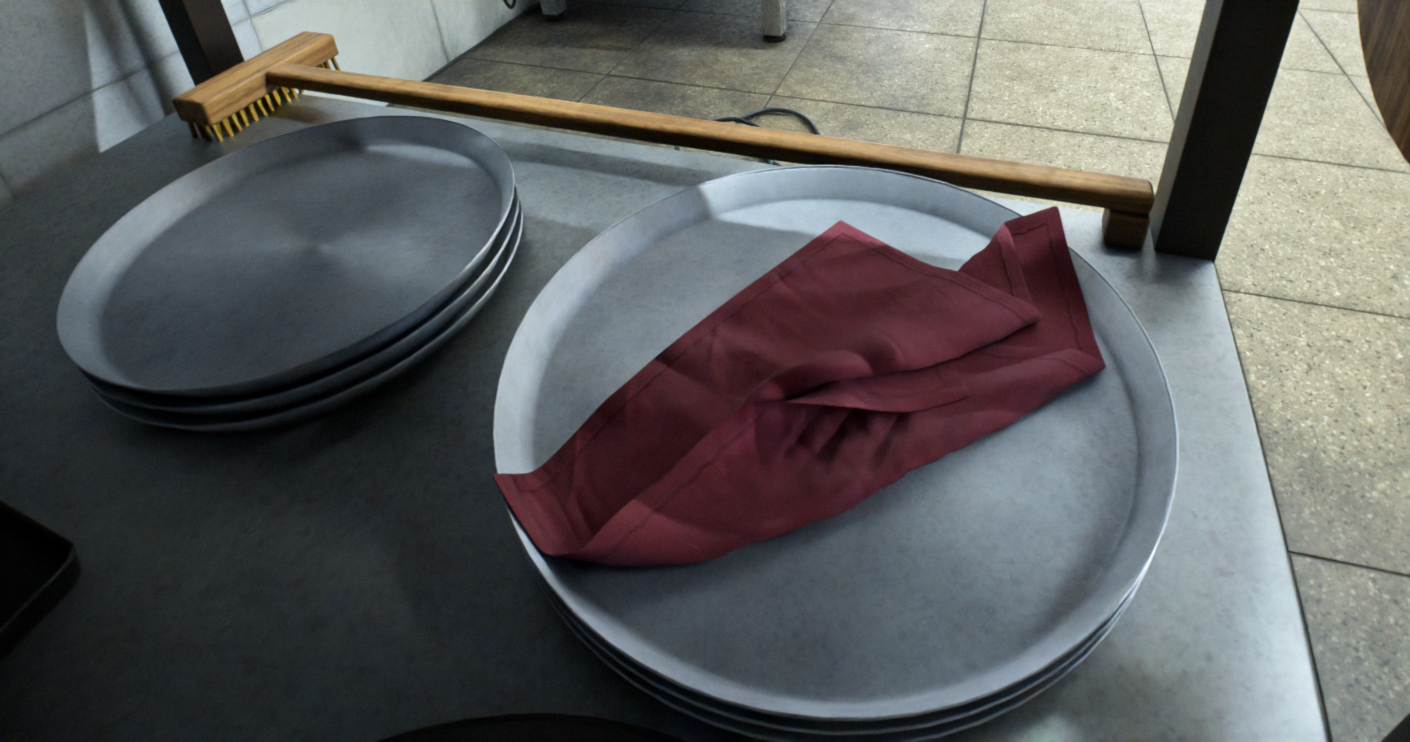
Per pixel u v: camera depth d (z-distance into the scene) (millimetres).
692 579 341
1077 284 483
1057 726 304
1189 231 547
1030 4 1495
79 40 771
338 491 413
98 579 366
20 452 434
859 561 345
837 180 591
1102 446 392
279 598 360
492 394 472
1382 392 659
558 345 471
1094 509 361
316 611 355
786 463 389
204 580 368
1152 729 300
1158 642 330
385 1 1188
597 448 403
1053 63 1266
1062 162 1008
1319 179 948
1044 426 405
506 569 374
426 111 1202
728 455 381
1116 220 560
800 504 361
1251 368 694
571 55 1366
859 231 556
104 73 800
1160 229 555
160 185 696
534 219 631
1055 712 309
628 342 471
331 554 381
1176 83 1188
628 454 399
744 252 542
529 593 363
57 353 507
